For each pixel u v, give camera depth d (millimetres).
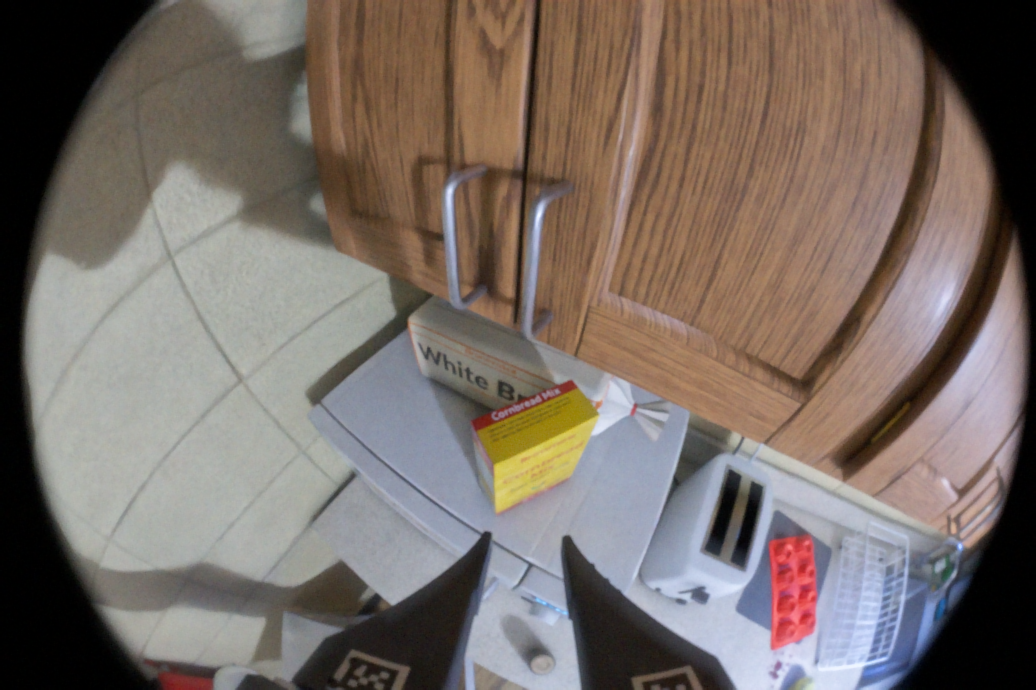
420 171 220
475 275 247
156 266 162
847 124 64
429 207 239
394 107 190
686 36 85
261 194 256
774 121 89
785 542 477
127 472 137
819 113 71
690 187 135
